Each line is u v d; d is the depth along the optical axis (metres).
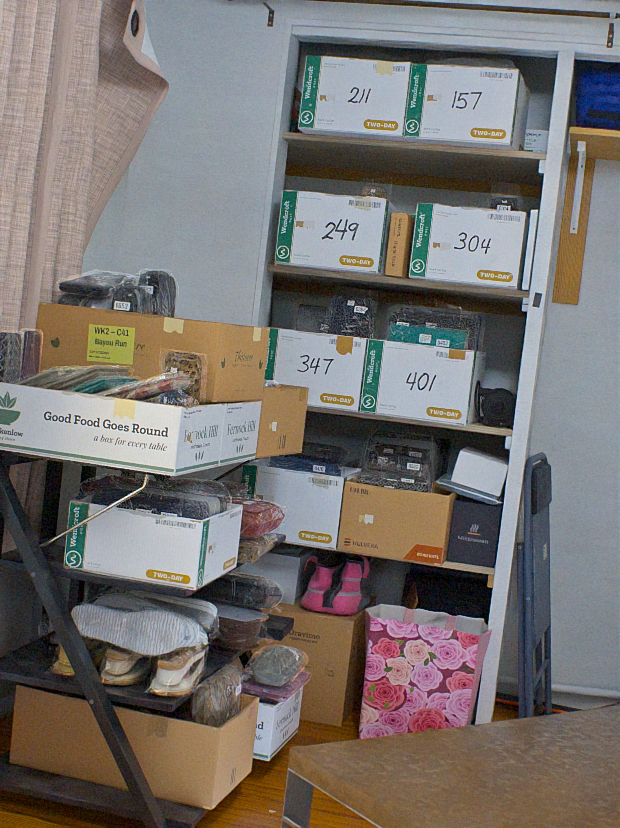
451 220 3.454
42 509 3.024
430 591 4.023
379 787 1.944
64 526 3.588
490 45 3.482
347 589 3.664
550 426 4.036
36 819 2.704
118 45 3.206
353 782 1.953
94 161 3.281
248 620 2.965
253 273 3.644
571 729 2.370
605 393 3.993
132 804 2.677
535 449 4.050
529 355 3.468
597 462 4.006
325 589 3.673
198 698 2.728
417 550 3.503
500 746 2.219
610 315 3.981
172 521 2.611
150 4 3.687
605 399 3.994
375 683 3.500
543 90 4.003
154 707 2.621
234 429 2.849
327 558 3.820
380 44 3.628
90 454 2.562
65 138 2.898
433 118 3.471
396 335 3.561
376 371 3.512
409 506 3.502
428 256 3.471
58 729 2.796
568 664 4.049
